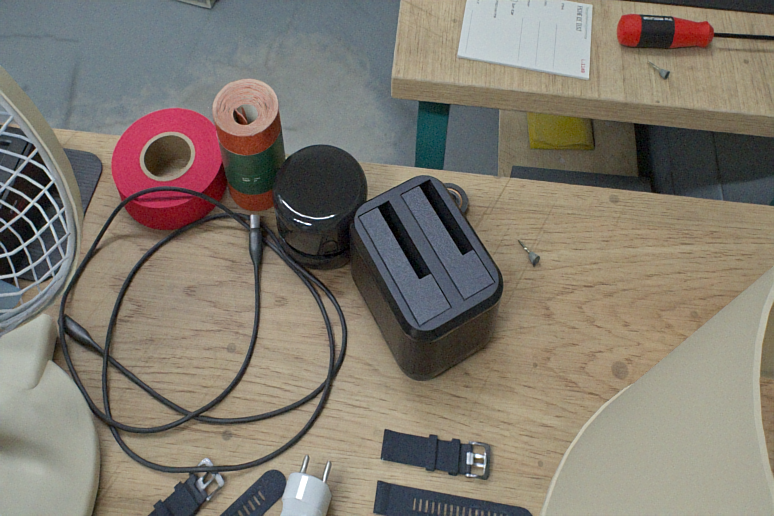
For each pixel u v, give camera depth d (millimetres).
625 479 293
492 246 716
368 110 2023
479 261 615
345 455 615
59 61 2096
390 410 634
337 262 689
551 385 648
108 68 2085
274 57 2115
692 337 306
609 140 1732
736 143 1317
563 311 683
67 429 598
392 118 2010
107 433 621
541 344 667
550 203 742
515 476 608
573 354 662
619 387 647
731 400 232
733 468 224
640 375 653
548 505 379
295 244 672
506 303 686
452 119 2011
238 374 644
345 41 2150
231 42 2141
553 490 383
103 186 745
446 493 599
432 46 846
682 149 1599
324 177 672
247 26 2174
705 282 700
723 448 230
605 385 648
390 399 639
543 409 637
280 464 611
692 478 244
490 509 593
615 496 298
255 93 682
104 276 694
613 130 1747
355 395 641
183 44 2135
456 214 638
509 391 644
